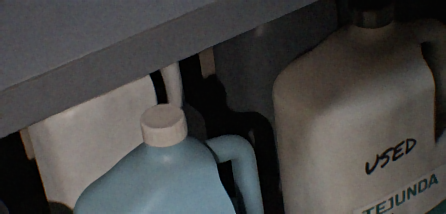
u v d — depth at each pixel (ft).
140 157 2.949
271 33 3.739
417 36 3.301
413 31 3.291
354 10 3.140
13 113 2.159
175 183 2.889
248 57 3.802
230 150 3.067
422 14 4.940
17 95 2.144
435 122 3.288
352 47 3.178
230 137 3.085
